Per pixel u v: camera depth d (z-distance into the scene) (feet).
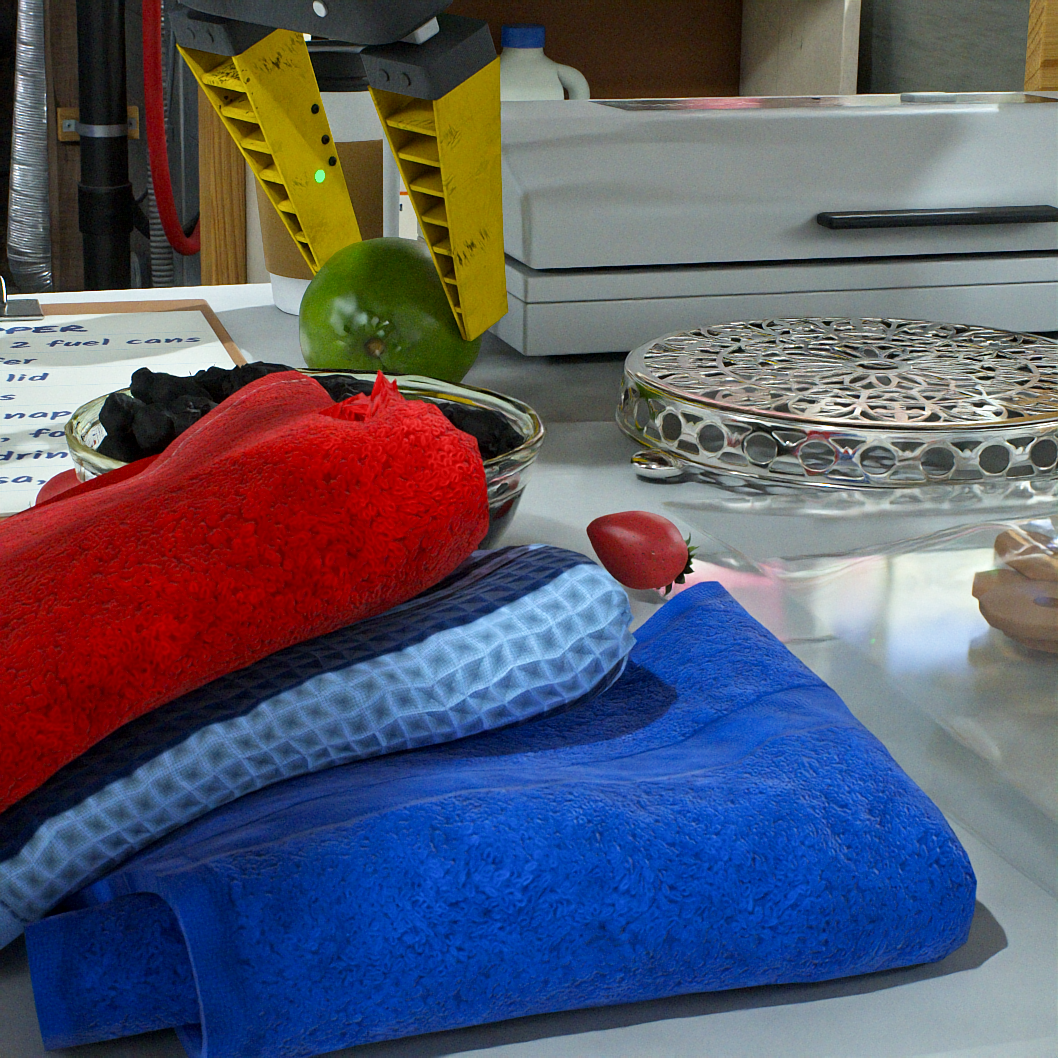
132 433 2.366
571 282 3.345
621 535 2.451
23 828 1.700
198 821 1.743
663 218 3.359
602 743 1.828
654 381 2.927
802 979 1.706
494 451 2.404
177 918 1.572
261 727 1.728
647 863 1.646
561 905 1.620
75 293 3.782
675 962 1.654
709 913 1.653
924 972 1.756
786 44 9.744
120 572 1.762
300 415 1.940
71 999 1.600
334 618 1.786
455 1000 1.611
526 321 3.342
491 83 2.859
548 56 9.929
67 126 11.342
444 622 1.788
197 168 13.142
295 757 1.739
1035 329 3.561
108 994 1.603
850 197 3.436
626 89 10.055
